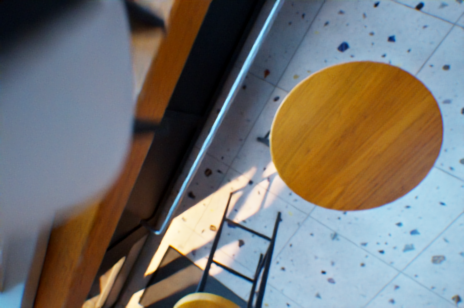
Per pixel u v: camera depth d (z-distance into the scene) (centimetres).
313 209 113.9
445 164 93.5
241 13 90.9
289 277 124.5
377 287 110.6
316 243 116.4
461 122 89.5
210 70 94.1
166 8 12.7
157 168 100.7
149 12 5.3
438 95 90.3
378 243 107.0
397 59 92.5
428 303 104.7
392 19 90.8
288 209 118.0
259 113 114.1
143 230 129.8
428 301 104.5
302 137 40.5
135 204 100.5
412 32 89.5
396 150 36.3
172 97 77.2
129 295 167.8
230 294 138.2
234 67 114.0
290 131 40.9
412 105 34.6
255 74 111.4
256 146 117.5
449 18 85.3
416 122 34.8
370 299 112.7
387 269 107.7
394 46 92.1
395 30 91.1
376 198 38.4
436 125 34.1
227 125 120.6
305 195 42.1
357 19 94.4
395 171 36.8
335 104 37.9
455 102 89.1
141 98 14.4
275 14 78.4
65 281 20.1
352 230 109.7
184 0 12.9
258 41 81.3
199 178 131.6
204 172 129.9
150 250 153.4
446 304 102.4
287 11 102.1
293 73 105.8
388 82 35.0
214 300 53.6
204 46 77.9
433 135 34.4
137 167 19.1
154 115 16.9
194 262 143.4
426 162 35.3
